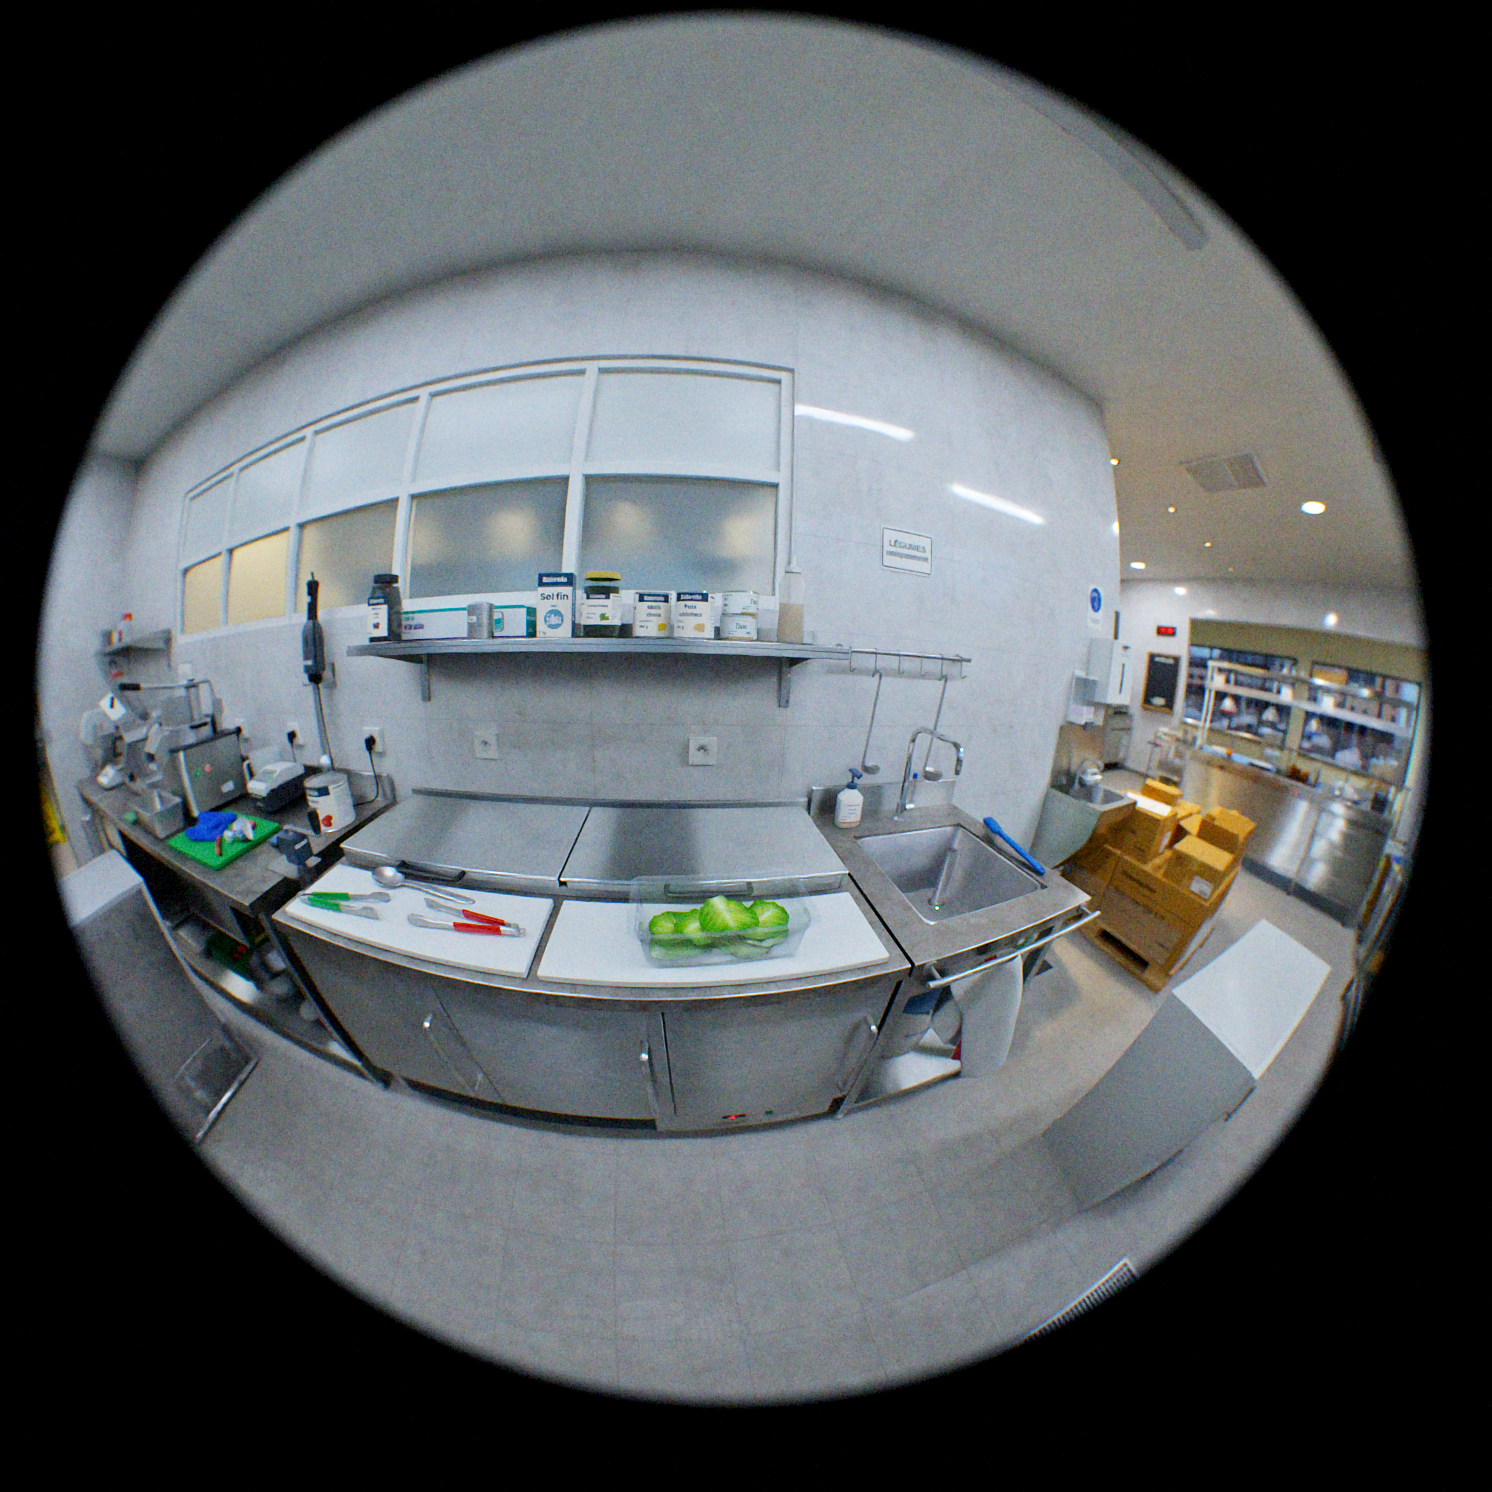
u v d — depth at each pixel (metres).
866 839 1.105
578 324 0.854
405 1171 0.352
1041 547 1.230
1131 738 4.059
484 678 1.056
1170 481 1.411
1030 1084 0.749
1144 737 3.819
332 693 0.964
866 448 1.075
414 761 1.063
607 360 0.922
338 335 0.624
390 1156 0.372
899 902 0.784
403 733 1.040
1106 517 1.257
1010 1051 0.924
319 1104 0.384
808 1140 0.738
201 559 0.679
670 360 0.952
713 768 1.209
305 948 0.432
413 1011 0.491
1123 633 4.172
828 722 1.233
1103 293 0.499
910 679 1.247
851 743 1.259
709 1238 0.413
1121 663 1.257
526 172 0.342
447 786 1.097
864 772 1.200
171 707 0.435
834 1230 0.421
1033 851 1.498
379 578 0.726
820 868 0.846
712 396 1.022
